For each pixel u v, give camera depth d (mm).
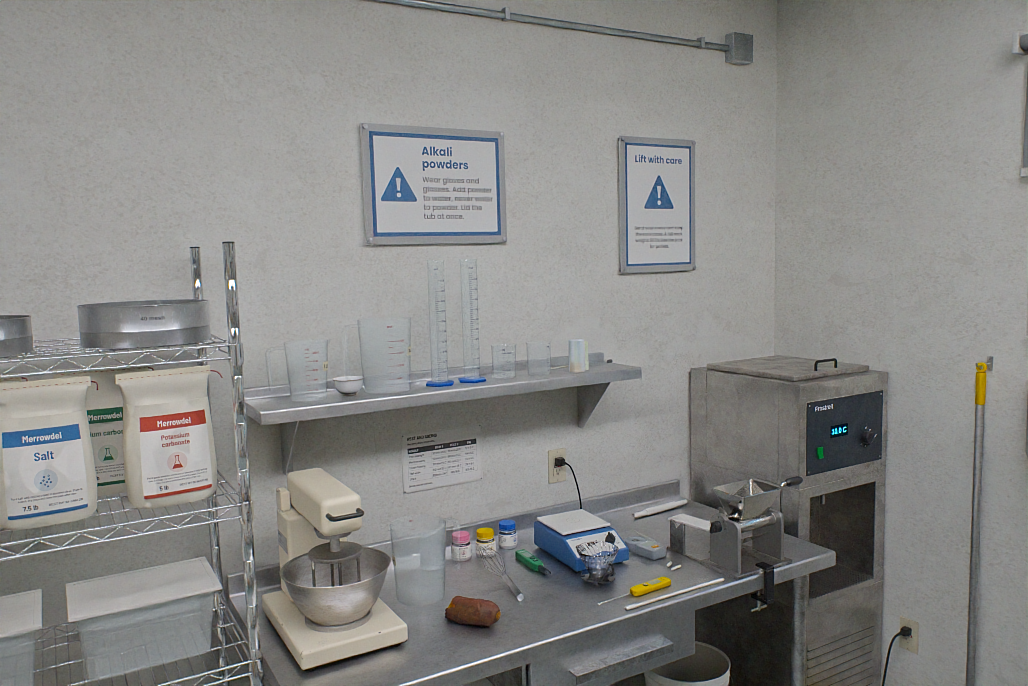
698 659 2695
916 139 2627
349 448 2349
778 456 2639
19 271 1902
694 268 2932
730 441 2819
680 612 2096
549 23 2548
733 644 2885
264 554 2249
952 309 2567
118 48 1968
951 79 2513
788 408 2586
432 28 2375
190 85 2057
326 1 2213
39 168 1906
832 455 2640
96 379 1797
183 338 1698
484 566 2314
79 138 1942
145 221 2029
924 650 2745
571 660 1944
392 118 2335
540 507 2705
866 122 2779
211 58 2077
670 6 2812
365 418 2367
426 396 2218
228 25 2091
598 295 2756
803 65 2985
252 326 2183
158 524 2102
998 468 2481
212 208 2107
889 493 2814
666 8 2804
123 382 1676
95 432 1769
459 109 2439
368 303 2343
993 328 2461
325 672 1767
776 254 3164
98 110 1958
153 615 2056
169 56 2027
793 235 3085
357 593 1810
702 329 3010
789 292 3123
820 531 2991
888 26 2681
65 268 1949
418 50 2358
